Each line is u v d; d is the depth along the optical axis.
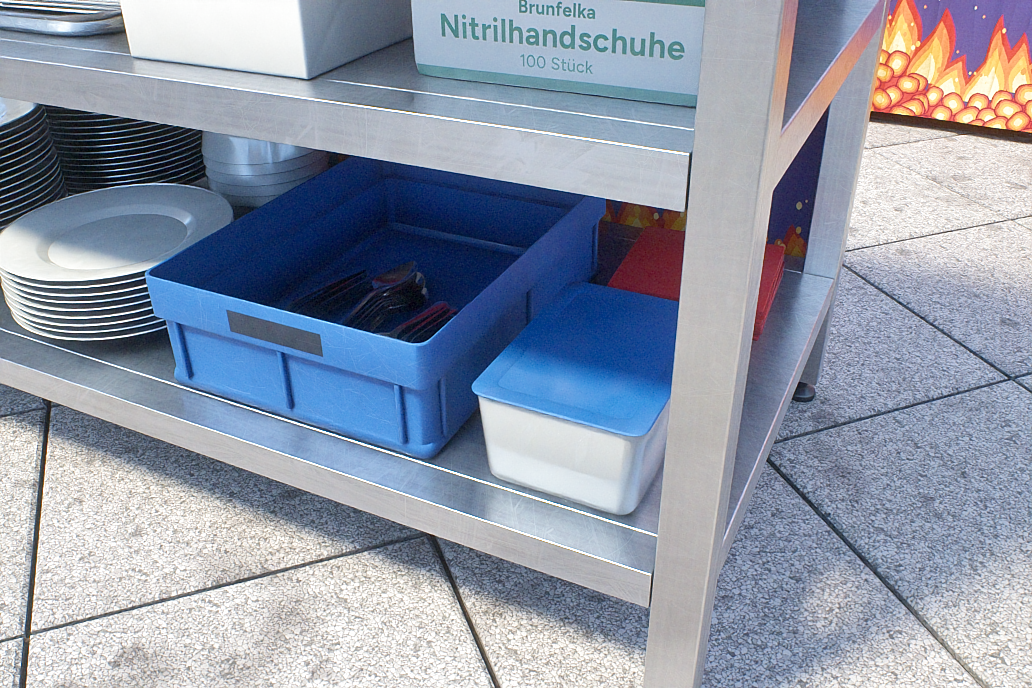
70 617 0.881
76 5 0.830
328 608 0.889
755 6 0.455
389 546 0.960
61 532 0.980
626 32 0.572
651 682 0.734
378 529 0.982
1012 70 1.926
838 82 0.716
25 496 1.031
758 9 0.455
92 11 0.825
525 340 0.779
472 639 0.858
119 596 0.902
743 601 0.891
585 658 0.835
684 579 0.663
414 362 0.732
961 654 0.834
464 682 0.814
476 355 0.826
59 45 0.744
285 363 0.809
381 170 1.146
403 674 0.822
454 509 0.739
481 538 0.740
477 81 0.631
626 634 0.858
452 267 1.089
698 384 0.578
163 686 0.811
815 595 0.896
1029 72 1.912
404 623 0.872
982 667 0.818
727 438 0.590
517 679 0.816
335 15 0.651
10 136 1.028
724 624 0.867
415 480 0.770
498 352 0.869
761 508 1.004
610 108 0.578
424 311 0.945
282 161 1.142
